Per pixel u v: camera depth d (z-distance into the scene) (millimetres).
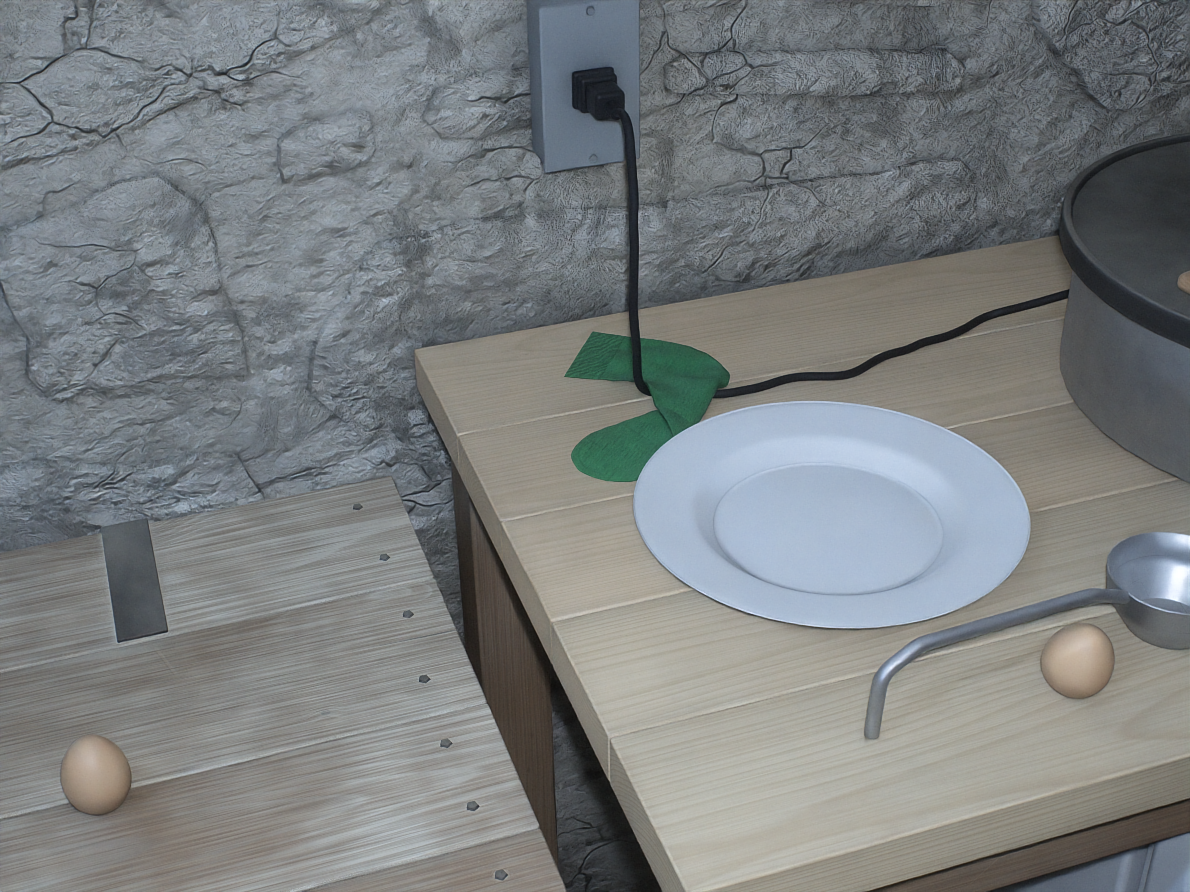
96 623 1181
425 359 1344
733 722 972
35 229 1219
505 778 1042
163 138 1221
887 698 988
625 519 1148
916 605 1025
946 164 1462
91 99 1183
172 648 1156
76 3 1145
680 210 1393
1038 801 919
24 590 1215
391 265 1329
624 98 1216
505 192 1337
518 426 1254
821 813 909
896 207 1468
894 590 1044
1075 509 1150
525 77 1283
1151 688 991
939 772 934
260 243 1292
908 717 973
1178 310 1088
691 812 911
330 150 1262
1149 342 1132
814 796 920
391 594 1204
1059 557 1103
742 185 1406
